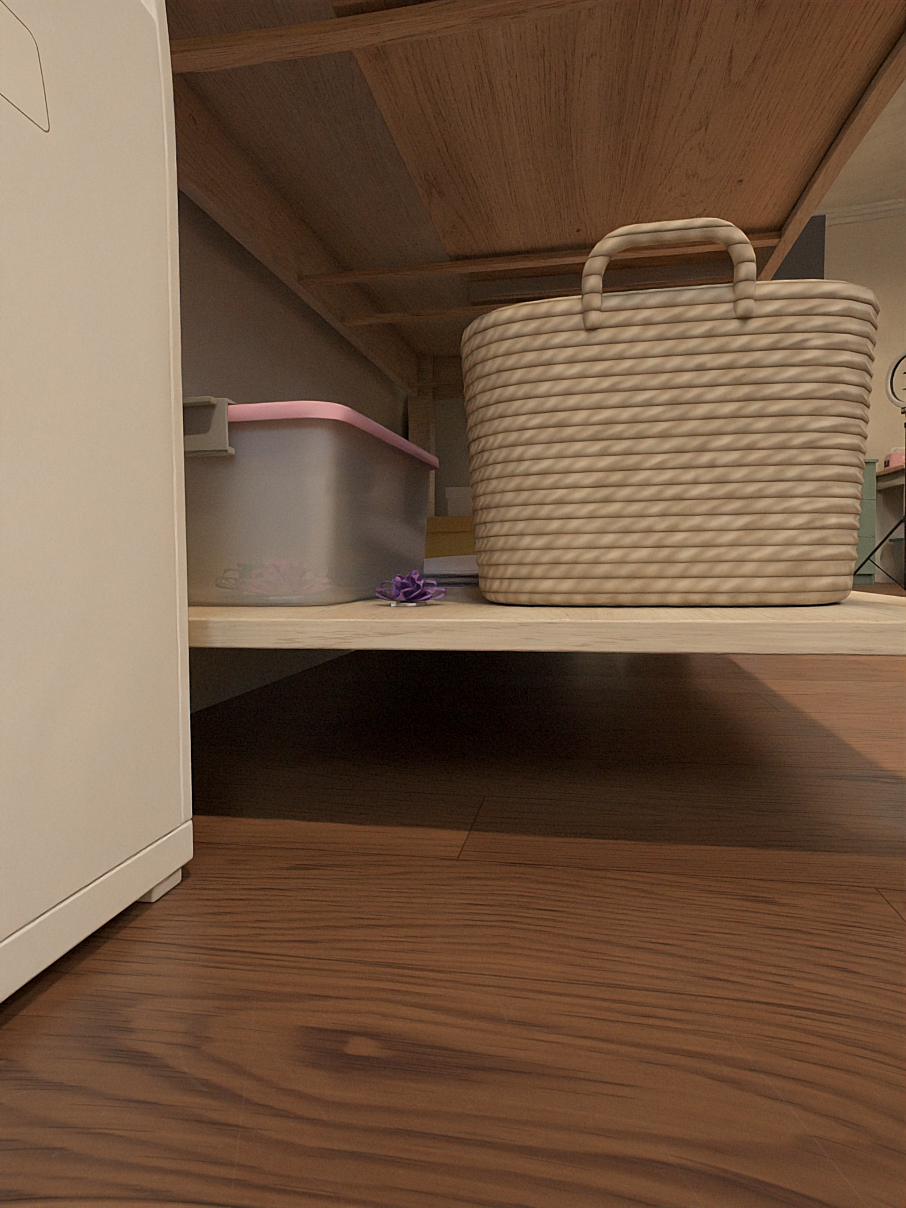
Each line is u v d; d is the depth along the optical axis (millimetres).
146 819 398
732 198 925
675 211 957
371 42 619
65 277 339
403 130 770
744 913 394
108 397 369
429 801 584
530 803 576
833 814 544
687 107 740
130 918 397
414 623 471
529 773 657
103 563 364
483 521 595
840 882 430
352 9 609
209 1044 292
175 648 427
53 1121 261
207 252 1012
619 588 549
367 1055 284
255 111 880
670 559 537
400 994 324
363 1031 299
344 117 893
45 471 326
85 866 350
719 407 522
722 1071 275
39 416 323
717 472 527
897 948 361
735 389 519
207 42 629
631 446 535
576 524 550
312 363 1390
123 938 376
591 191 903
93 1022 309
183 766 435
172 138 427
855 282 5311
